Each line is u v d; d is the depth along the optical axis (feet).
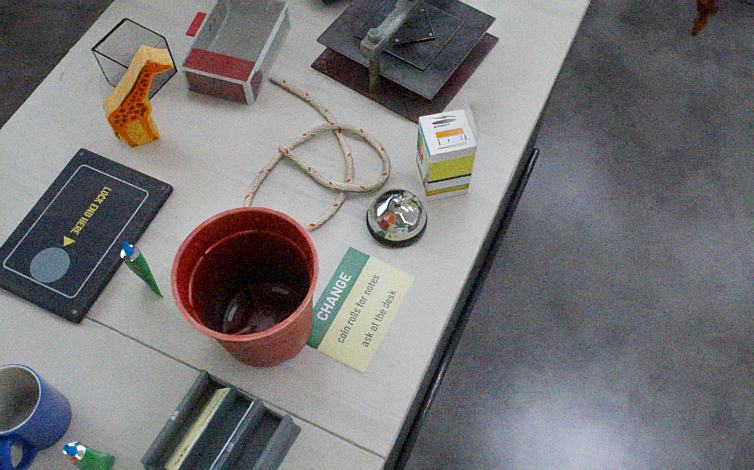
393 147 3.510
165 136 3.541
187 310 2.572
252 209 2.736
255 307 3.083
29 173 3.437
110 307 3.106
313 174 3.393
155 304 3.113
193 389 2.793
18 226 3.246
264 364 2.918
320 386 2.939
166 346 3.021
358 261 3.209
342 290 3.141
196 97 3.658
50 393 2.684
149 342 3.030
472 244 3.254
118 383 2.945
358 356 2.997
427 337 3.041
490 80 3.713
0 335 3.044
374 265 3.199
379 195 3.233
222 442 2.805
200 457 2.778
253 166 3.457
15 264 3.154
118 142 3.524
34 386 2.849
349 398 2.916
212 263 2.855
